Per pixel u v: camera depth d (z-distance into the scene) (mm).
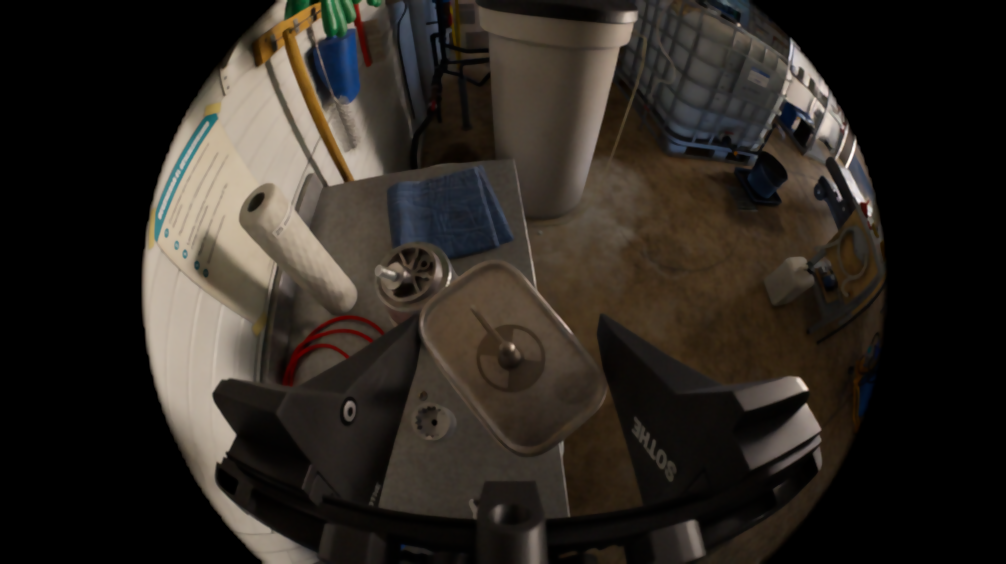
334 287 406
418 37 1468
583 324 1375
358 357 88
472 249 512
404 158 1407
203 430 196
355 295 468
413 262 356
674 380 77
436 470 369
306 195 523
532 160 1262
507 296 127
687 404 66
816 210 1842
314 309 466
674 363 85
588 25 681
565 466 1109
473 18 2238
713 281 1481
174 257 189
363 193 578
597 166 1818
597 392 116
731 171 1906
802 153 2284
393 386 98
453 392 418
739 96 1362
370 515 52
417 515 53
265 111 357
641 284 1465
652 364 86
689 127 1673
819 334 1328
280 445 50
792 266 1229
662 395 77
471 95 2185
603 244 1561
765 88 1240
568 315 1393
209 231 264
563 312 1399
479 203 555
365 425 79
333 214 556
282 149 440
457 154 1847
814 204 1876
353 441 72
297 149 496
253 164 357
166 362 153
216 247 283
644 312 1401
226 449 231
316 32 440
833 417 1057
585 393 116
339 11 202
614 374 108
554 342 122
